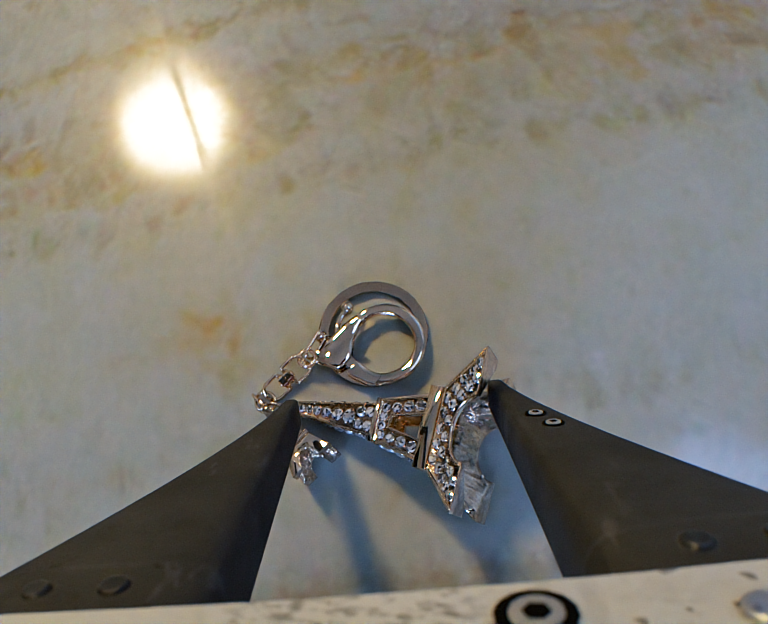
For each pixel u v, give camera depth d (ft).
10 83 0.730
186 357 0.672
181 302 0.674
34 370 0.705
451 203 0.625
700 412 0.578
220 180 0.671
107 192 0.696
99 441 0.687
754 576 0.199
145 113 0.691
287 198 0.657
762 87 0.565
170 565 0.306
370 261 0.639
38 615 0.243
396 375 0.613
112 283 0.690
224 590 0.312
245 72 0.670
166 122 0.685
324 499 0.642
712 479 0.309
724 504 0.281
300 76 0.658
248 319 0.660
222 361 0.664
